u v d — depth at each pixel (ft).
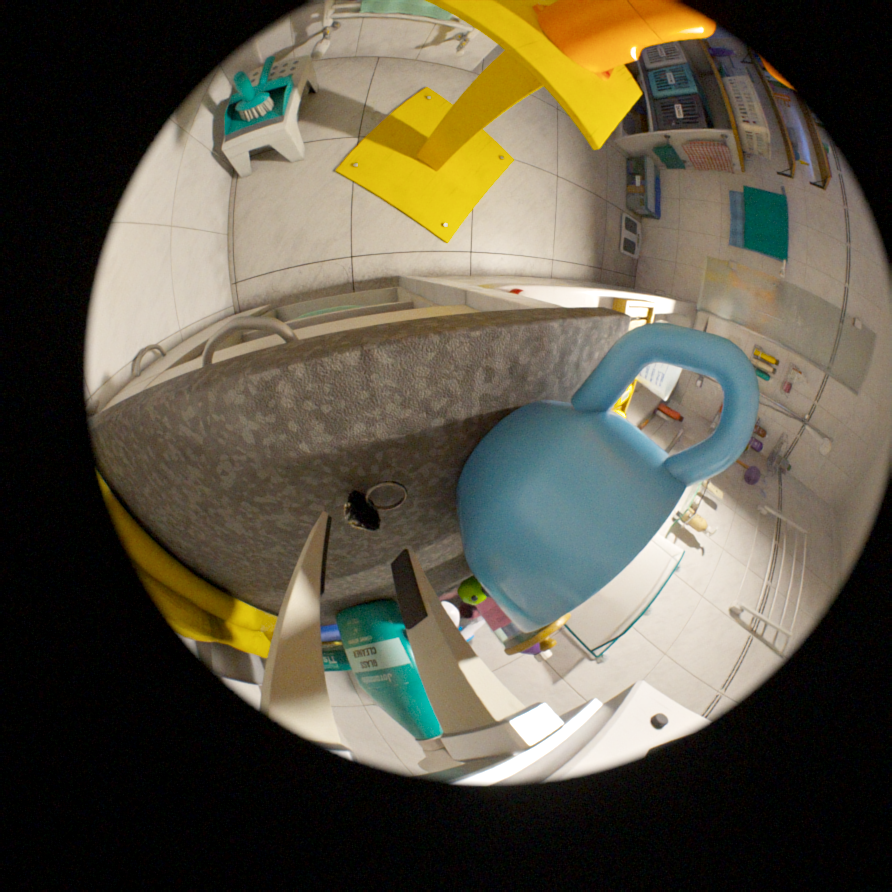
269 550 0.213
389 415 0.271
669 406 4.507
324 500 0.257
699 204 2.895
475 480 0.309
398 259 2.353
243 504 0.173
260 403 0.171
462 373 0.305
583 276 4.017
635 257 4.632
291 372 0.185
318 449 0.230
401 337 0.250
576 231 3.499
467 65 1.226
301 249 1.691
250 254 1.333
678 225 3.569
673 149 2.158
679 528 1.894
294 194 1.355
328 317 1.304
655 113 1.839
